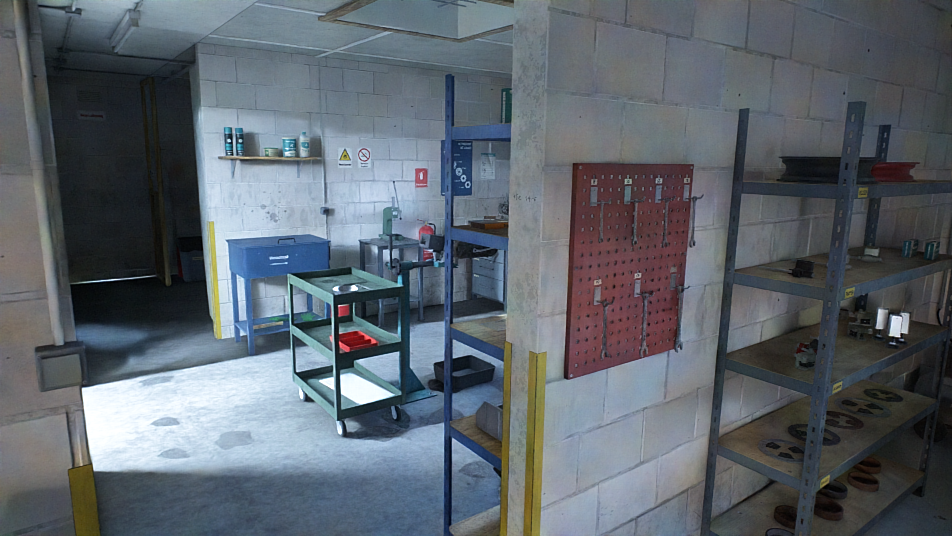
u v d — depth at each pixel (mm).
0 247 951
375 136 5785
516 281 1763
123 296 6712
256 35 4427
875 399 2806
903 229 3285
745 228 2294
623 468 2058
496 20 3984
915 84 3071
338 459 3165
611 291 1838
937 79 3244
